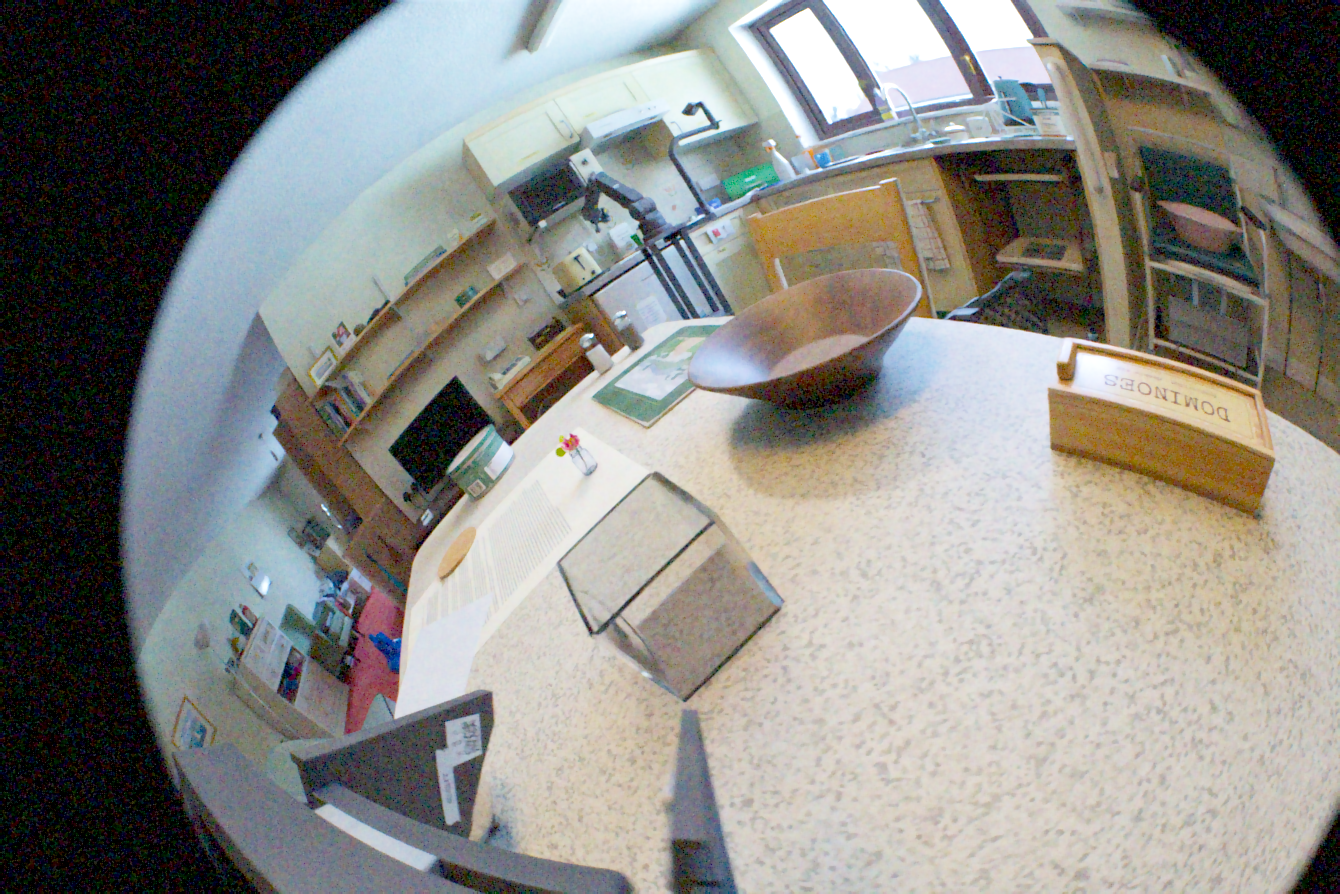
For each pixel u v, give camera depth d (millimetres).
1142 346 1147
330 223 883
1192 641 118
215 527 1428
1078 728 131
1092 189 671
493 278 1720
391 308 1334
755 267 2023
